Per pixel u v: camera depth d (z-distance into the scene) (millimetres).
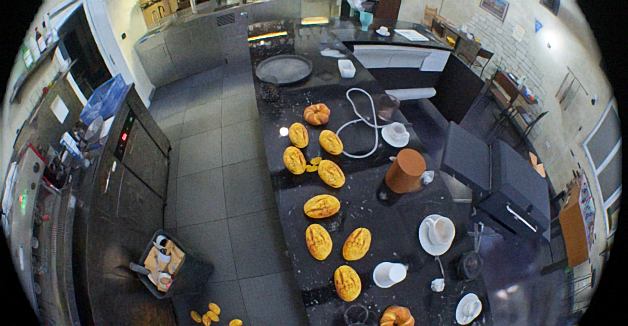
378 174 707
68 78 658
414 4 2905
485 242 1372
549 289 789
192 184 1696
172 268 878
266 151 753
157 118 2177
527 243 1264
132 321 560
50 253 277
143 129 1332
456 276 496
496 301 1018
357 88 950
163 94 2454
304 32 1339
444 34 3094
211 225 1507
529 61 1523
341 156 744
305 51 1159
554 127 1391
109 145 864
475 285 464
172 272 881
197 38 2173
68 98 712
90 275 424
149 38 1798
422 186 681
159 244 944
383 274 476
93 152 768
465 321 367
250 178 1742
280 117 844
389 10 2981
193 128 2057
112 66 1554
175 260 932
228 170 1780
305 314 1176
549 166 1613
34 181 223
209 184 1702
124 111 1054
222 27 2174
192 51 2305
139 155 1234
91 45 2582
